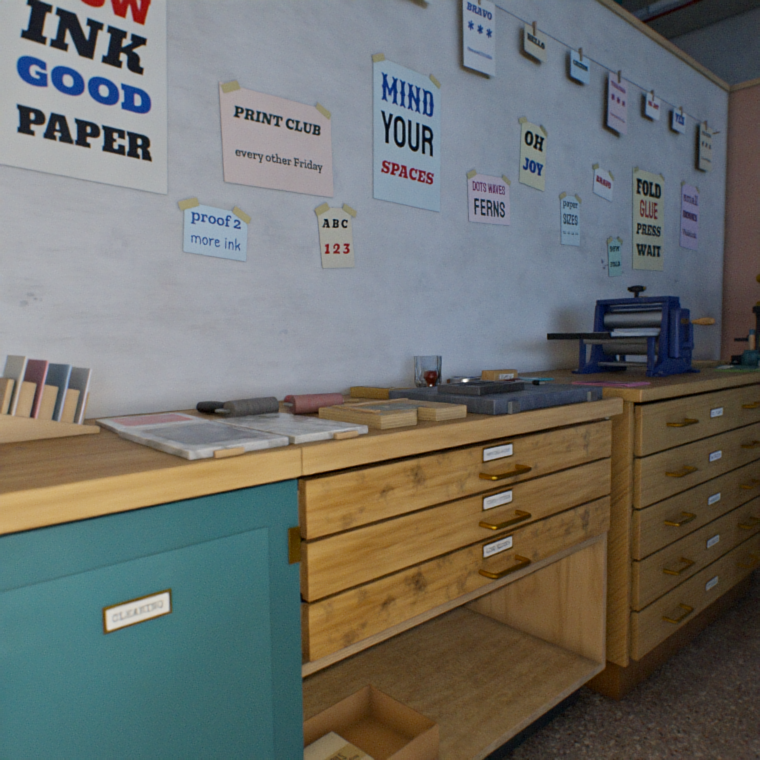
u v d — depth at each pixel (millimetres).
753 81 3116
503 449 1144
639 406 1437
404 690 1381
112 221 1183
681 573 1542
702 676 1614
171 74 1246
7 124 1057
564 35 2178
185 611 734
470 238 1891
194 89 1279
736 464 1876
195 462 733
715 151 3138
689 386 1580
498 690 1376
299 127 1453
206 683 757
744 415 1903
